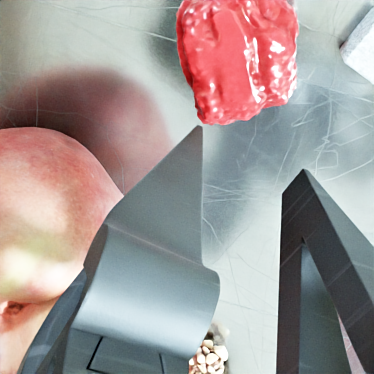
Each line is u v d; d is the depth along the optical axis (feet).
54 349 0.345
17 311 0.666
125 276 0.332
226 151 0.796
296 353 0.524
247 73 0.655
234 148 0.793
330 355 0.533
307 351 0.524
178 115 0.782
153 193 0.434
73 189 0.630
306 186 0.571
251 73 0.657
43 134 0.673
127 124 0.792
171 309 0.338
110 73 0.768
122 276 0.331
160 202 0.430
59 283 0.622
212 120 0.690
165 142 0.798
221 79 0.663
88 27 0.748
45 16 0.747
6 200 0.605
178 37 0.674
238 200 0.821
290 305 0.547
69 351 0.320
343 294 0.491
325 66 0.743
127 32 0.746
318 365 0.525
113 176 0.822
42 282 0.615
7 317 0.666
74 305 0.458
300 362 0.518
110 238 0.339
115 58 0.760
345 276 0.494
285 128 0.778
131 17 0.739
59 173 0.631
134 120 0.789
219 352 0.885
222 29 0.639
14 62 0.772
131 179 0.822
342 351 0.540
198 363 0.877
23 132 0.670
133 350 0.338
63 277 0.621
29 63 0.771
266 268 0.858
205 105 0.680
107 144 0.805
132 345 0.340
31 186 0.614
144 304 0.334
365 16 0.713
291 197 0.587
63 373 0.312
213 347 0.902
